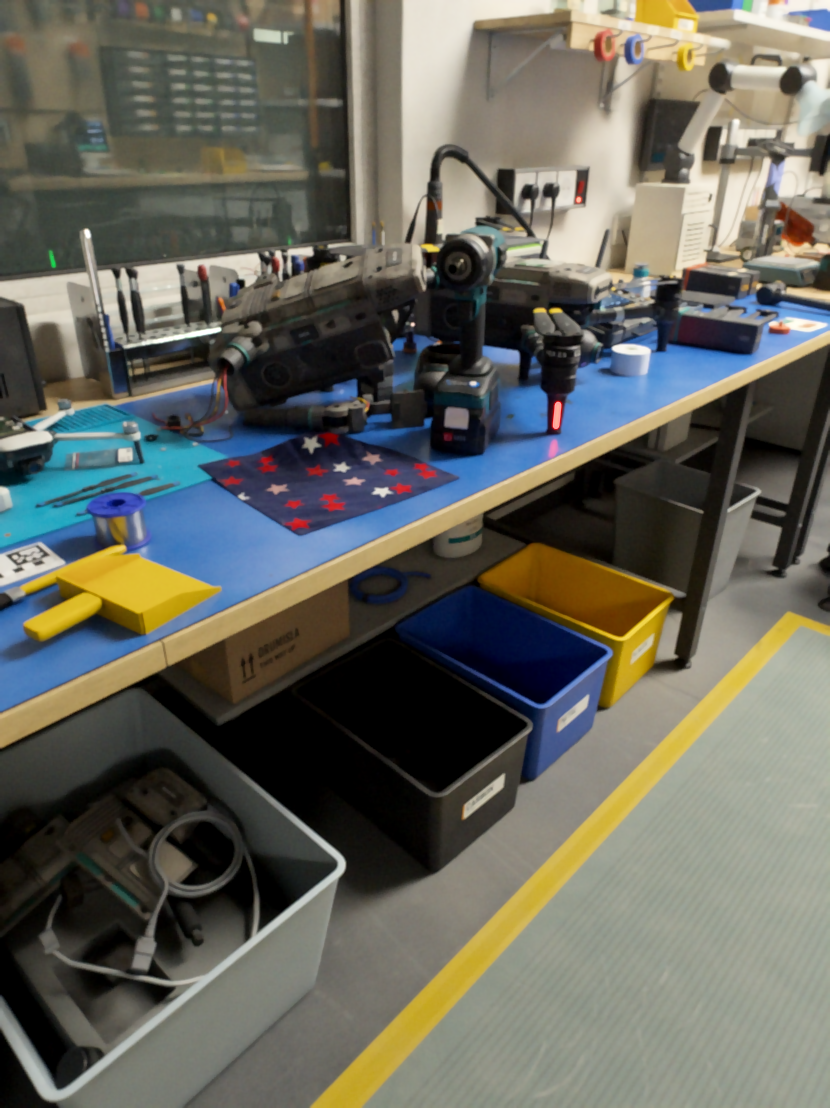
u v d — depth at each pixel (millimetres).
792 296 1867
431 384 1123
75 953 1084
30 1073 818
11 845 1214
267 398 1123
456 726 1552
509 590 1977
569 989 1170
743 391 1547
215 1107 1027
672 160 2230
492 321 1299
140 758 1413
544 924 1265
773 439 3157
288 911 989
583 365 1294
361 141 1673
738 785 1539
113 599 690
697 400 1275
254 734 1657
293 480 928
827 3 2906
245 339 1015
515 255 1722
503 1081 1056
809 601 2154
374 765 1350
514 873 1354
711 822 1456
